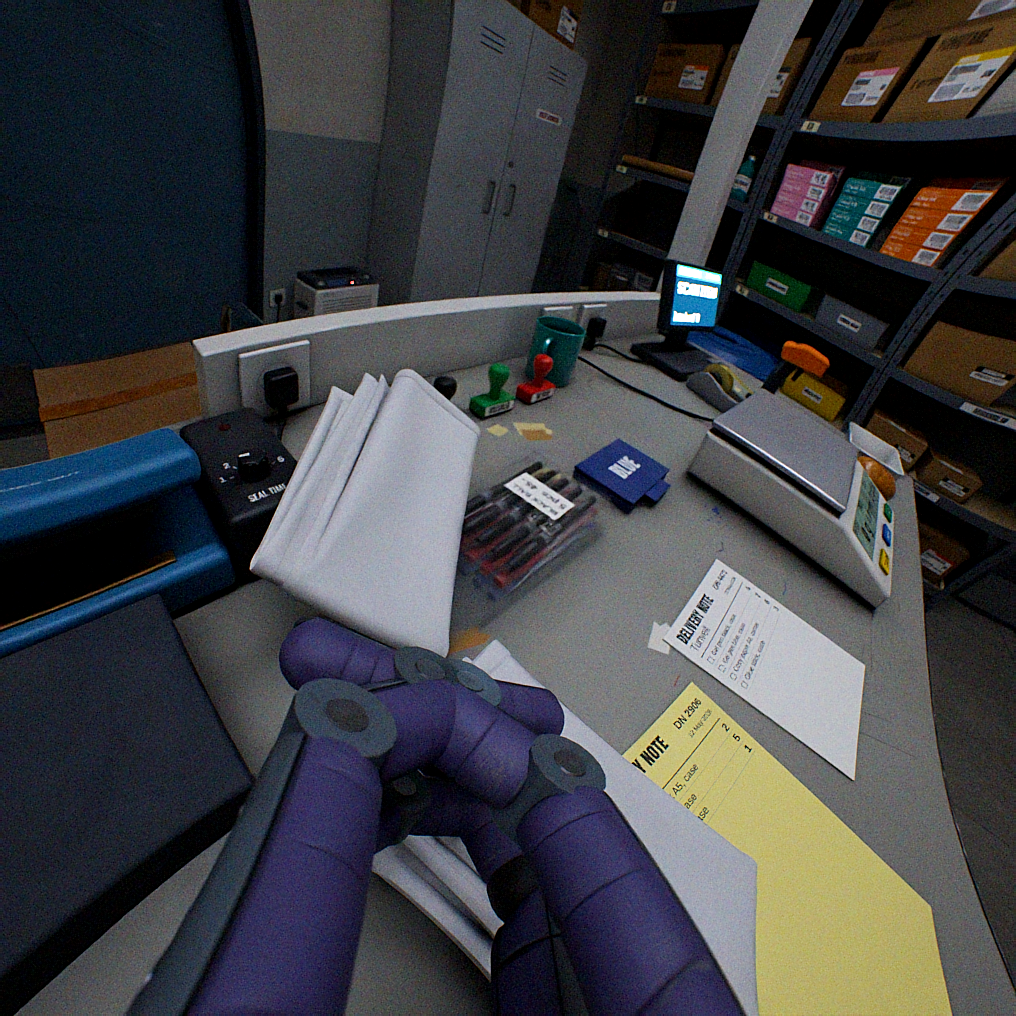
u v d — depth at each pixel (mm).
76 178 1302
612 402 736
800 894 231
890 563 495
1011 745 1361
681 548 486
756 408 630
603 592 414
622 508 513
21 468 250
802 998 200
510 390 688
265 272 1908
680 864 207
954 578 2003
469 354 702
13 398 1482
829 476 516
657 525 509
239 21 1317
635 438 657
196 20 1303
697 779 282
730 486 556
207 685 264
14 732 183
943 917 244
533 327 776
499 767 94
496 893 106
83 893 152
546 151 2087
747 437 535
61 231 1340
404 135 1758
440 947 187
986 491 1885
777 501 516
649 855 77
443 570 318
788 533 517
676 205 2535
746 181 1868
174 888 183
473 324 669
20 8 1139
